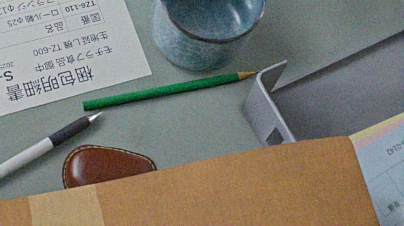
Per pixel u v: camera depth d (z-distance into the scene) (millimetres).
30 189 652
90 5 725
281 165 618
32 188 653
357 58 747
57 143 663
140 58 713
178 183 609
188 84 704
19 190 650
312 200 608
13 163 648
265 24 749
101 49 710
